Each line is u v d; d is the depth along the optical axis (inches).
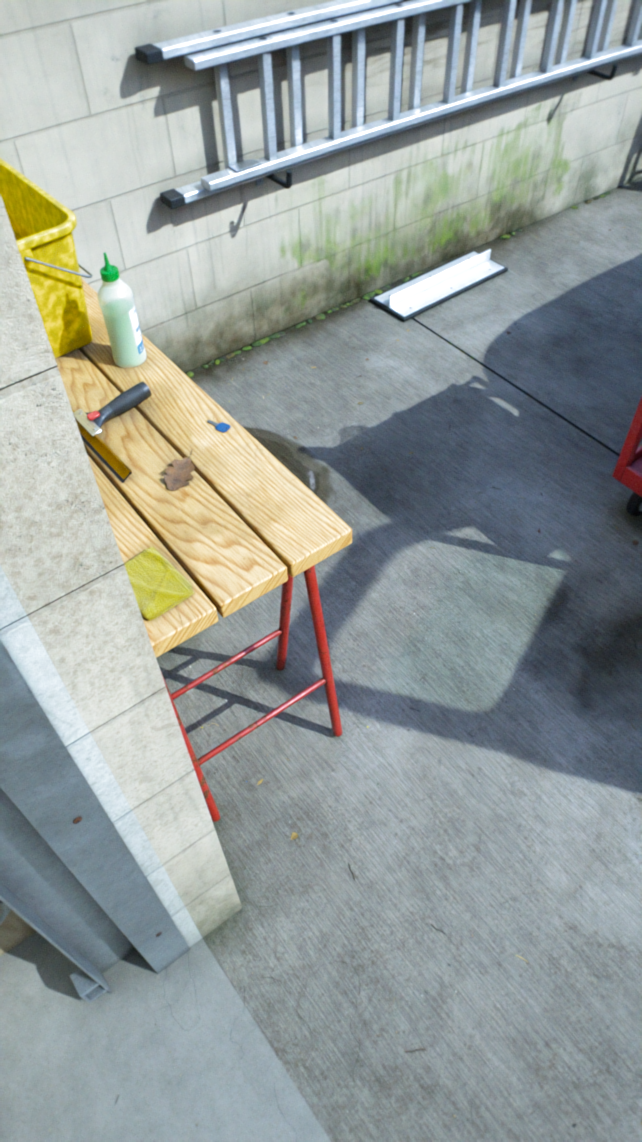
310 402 105.23
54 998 59.30
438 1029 57.52
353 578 85.49
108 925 55.18
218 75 83.72
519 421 101.92
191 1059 56.56
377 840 66.85
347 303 120.48
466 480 95.00
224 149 90.21
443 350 112.34
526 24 104.42
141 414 59.50
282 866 65.58
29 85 75.02
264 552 49.43
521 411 103.23
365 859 65.83
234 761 71.84
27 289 19.99
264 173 93.90
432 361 110.68
